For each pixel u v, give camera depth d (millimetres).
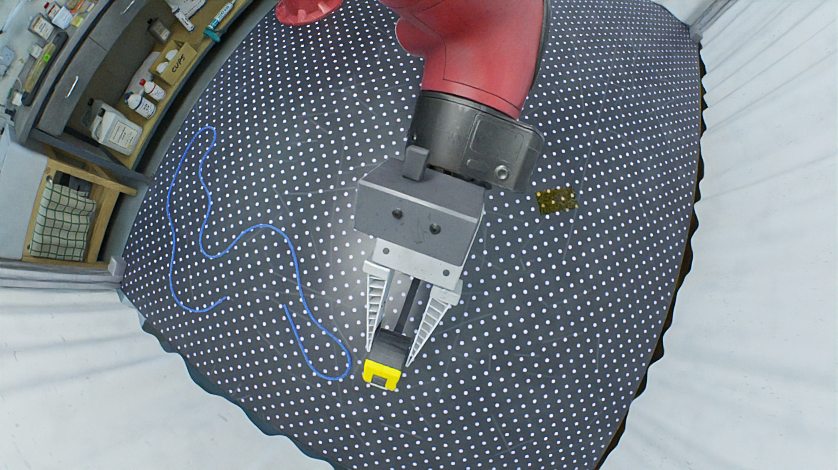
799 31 224
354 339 489
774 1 284
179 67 1087
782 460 128
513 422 470
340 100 560
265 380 469
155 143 1282
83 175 826
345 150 543
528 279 512
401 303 501
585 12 630
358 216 150
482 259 516
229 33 1414
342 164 538
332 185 531
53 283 277
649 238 531
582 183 544
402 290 505
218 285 495
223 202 521
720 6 487
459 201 146
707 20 569
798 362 180
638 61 609
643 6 658
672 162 562
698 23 600
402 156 543
